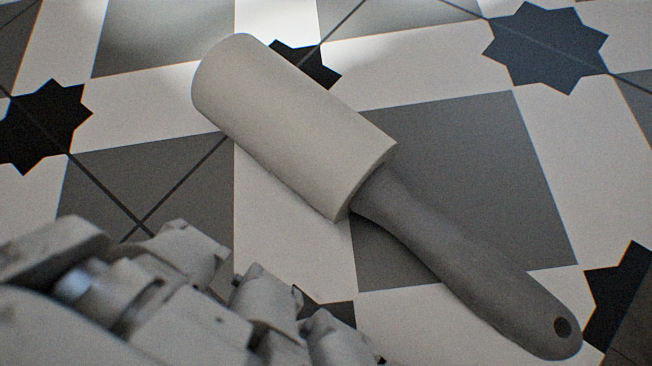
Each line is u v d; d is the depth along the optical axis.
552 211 0.200
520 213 0.201
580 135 0.216
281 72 0.181
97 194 0.235
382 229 0.206
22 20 0.318
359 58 0.258
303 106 0.173
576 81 0.232
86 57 0.289
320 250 0.205
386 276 0.196
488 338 0.178
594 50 0.240
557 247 0.192
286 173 0.179
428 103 0.237
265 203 0.220
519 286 0.163
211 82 0.182
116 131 0.255
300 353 0.051
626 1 0.255
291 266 0.203
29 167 0.251
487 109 0.230
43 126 0.264
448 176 0.215
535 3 0.262
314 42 0.269
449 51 0.252
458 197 0.209
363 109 0.240
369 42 0.263
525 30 0.253
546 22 0.254
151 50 0.284
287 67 0.185
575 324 0.161
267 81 0.176
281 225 0.213
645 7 0.251
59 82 0.281
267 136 0.175
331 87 0.250
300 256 0.205
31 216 0.234
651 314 0.813
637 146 0.210
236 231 0.215
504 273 0.165
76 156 0.250
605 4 0.255
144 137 0.250
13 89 0.284
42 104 0.273
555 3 0.260
